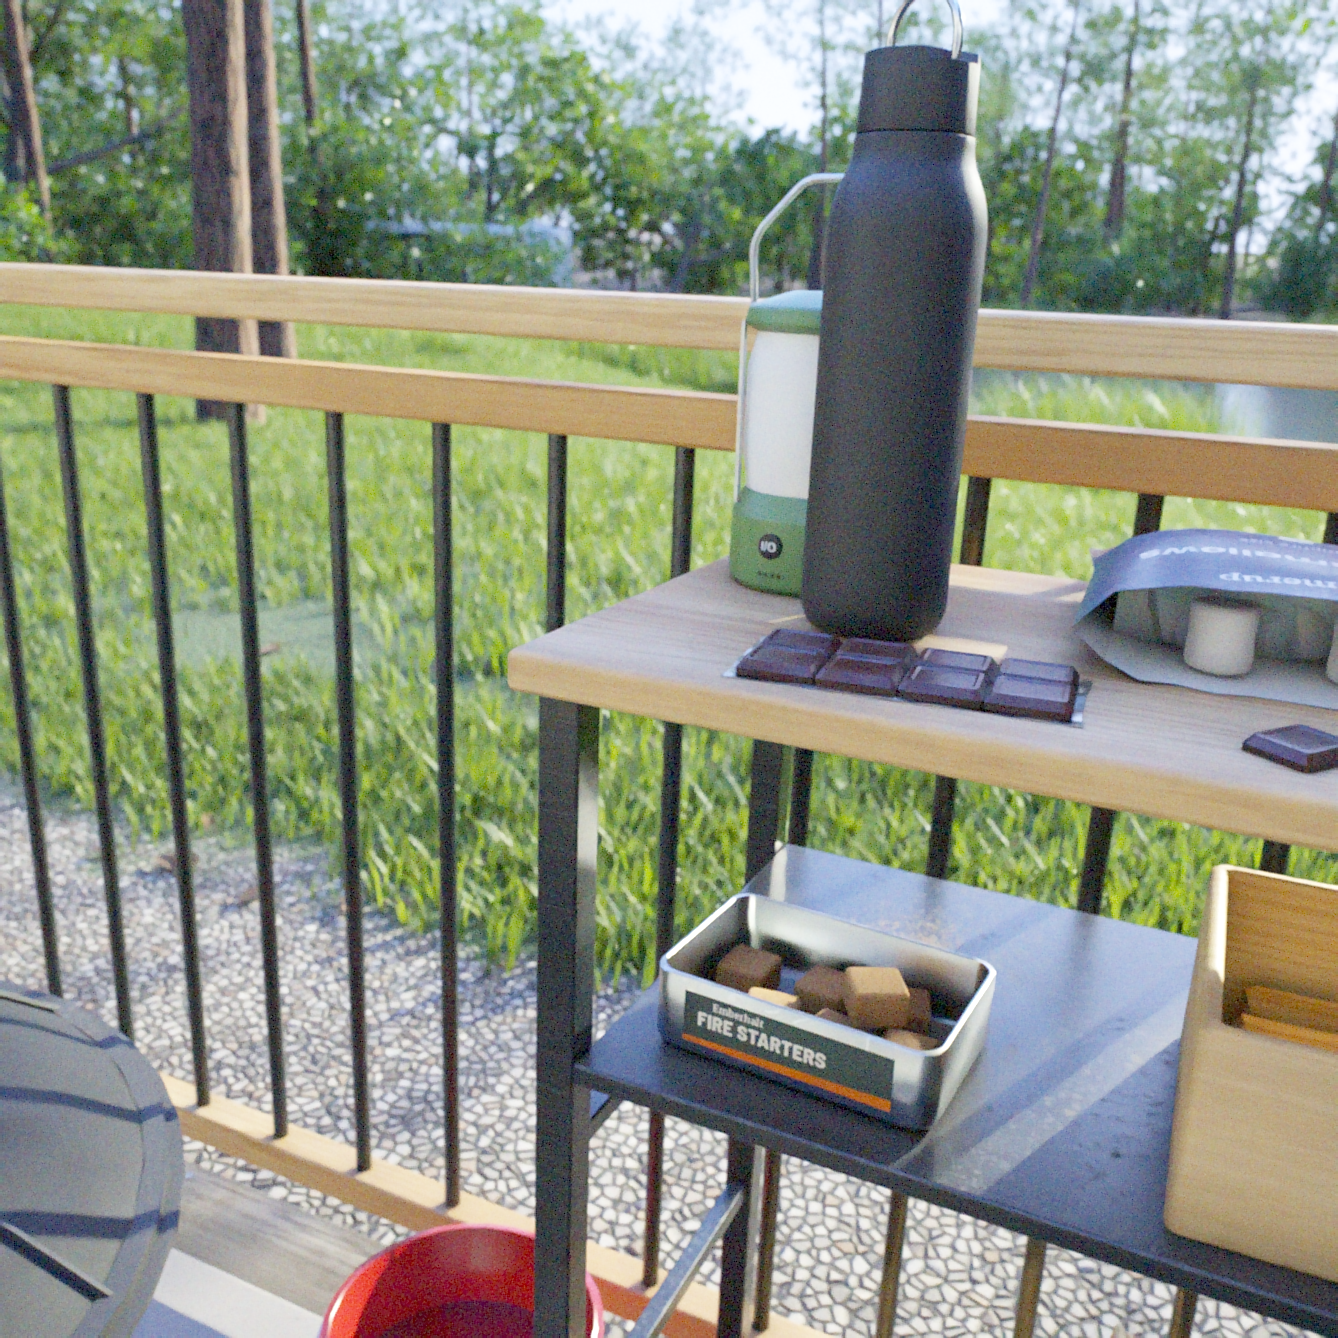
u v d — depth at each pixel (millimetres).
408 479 5824
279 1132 1277
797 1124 594
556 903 611
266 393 1028
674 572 921
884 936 681
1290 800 442
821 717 512
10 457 6257
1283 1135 503
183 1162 812
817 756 2714
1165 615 613
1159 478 751
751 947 703
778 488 679
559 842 601
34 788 1315
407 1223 1209
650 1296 1101
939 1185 559
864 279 556
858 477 579
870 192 548
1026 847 2222
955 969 664
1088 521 6356
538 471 6283
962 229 549
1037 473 781
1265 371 690
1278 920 641
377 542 4577
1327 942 634
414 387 964
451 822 1079
